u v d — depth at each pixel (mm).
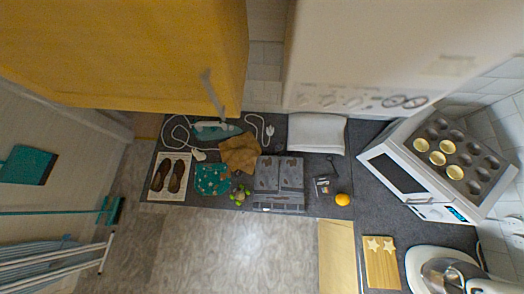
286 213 912
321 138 1001
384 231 878
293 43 316
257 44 640
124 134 1917
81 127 1548
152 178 981
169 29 280
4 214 1060
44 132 1297
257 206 880
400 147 751
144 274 1601
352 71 363
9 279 1092
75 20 278
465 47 293
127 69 379
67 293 1518
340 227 1112
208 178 972
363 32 283
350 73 369
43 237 1337
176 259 1638
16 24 295
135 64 362
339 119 1019
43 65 390
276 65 730
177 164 978
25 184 1163
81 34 303
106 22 277
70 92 490
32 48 344
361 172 977
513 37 271
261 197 898
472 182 686
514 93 768
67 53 349
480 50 296
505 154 786
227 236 1696
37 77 435
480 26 260
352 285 927
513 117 769
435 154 727
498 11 240
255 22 569
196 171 985
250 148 995
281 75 782
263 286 1559
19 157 1129
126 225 1741
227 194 947
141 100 491
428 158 712
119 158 1949
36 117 1247
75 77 422
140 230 1724
